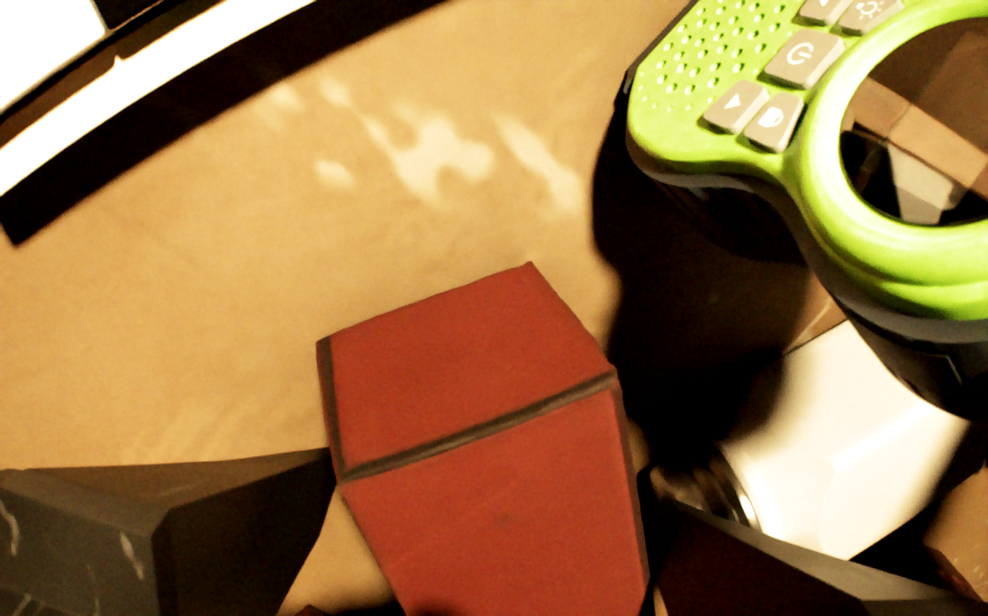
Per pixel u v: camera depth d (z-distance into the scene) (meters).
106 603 0.078
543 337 0.140
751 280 0.187
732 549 0.119
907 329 0.074
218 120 0.136
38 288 0.139
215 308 0.153
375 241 0.156
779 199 0.101
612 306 0.179
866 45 0.091
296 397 0.168
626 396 0.193
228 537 0.098
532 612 0.146
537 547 0.137
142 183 0.137
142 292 0.147
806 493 0.168
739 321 0.192
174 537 0.082
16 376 0.146
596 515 0.137
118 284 0.144
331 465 0.148
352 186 0.150
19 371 0.146
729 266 0.183
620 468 0.133
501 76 0.147
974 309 0.066
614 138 0.159
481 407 0.127
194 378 0.159
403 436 0.125
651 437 0.203
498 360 0.137
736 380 0.202
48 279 0.139
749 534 0.123
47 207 0.132
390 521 0.126
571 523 0.136
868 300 0.080
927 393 0.084
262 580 0.115
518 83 0.148
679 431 0.205
